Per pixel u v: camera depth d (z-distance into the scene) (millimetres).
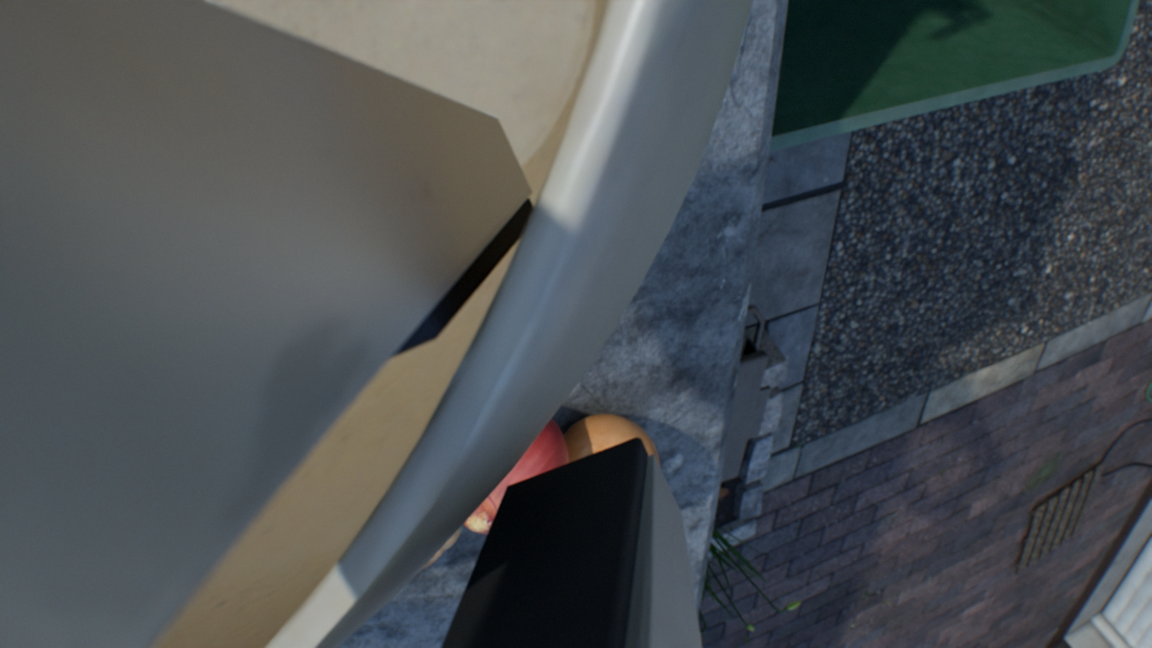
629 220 54
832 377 2496
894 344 2535
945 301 2523
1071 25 821
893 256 2302
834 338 2395
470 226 55
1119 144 2468
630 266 62
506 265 150
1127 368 3370
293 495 125
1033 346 2914
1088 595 5076
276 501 125
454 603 679
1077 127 2332
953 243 2382
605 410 622
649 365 614
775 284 2162
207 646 90
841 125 692
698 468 709
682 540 79
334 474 126
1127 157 2525
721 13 55
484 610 64
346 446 132
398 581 58
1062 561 4410
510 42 170
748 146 539
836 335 2392
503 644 59
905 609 3763
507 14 169
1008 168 2300
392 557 52
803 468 2705
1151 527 4886
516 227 70
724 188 550
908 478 3051
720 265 588
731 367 654
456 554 646
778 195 1996
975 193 2299
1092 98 2289
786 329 2280
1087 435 3565
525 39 169
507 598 64
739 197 560
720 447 706
